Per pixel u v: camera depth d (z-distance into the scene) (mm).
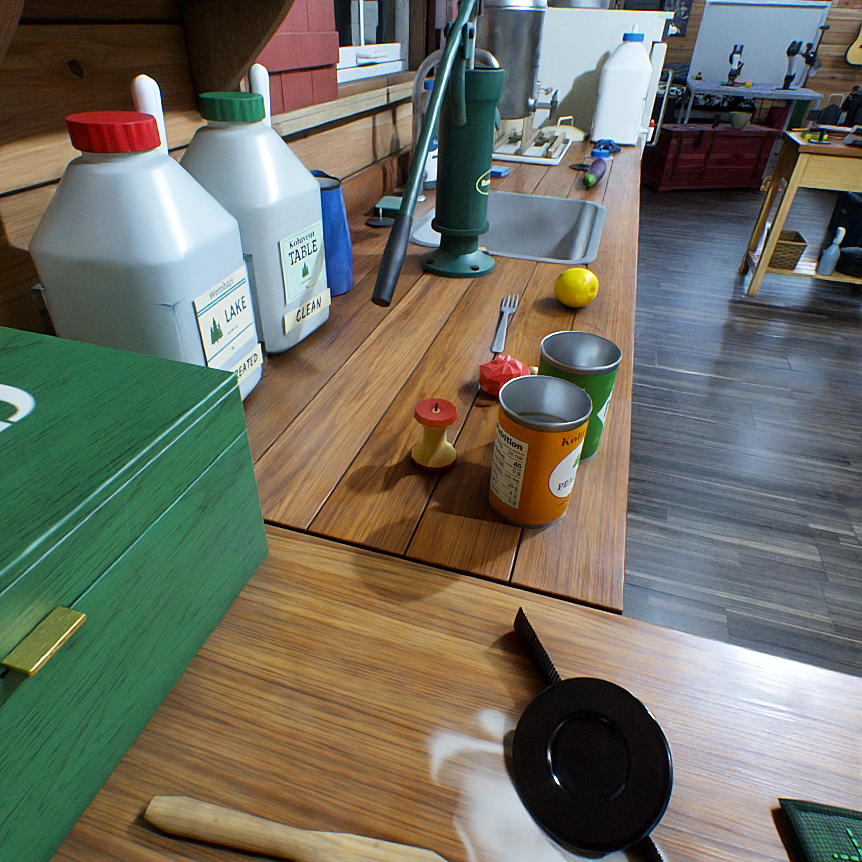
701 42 6815
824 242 4278
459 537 500
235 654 403
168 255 494
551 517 508
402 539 496
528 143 1870
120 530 305
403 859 304
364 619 429
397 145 1506
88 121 474
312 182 710
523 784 336
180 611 372
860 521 1852
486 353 775
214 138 633
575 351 591
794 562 1700
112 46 637
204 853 308
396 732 363
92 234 488
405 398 678
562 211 1456
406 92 1398
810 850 310
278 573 462
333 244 864
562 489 493
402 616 433
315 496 536
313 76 1003
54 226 496
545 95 2366
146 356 393
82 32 600
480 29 1393
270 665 397
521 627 413
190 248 512
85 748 312
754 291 3356
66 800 306
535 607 443
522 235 1512
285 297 710
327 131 1136
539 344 802
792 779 348
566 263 1066
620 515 529
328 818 323
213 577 403
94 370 376
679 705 383
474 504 535
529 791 333
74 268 500
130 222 485
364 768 345
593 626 431
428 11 1527
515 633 424
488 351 780
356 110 1160
